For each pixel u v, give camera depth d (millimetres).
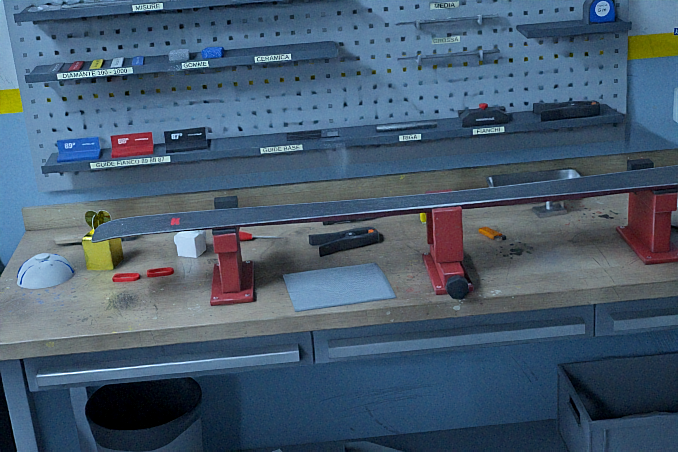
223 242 2178
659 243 2264
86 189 2696
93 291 2325
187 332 2141
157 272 2398
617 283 2175
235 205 2308
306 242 2501
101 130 2627
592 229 2451
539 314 2238
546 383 2995
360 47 2597
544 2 2589
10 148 2644
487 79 2648
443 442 2929
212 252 2485
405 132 2585
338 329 2218
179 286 2317
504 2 2582
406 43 2601
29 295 2330
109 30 2540
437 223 2185
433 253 2297
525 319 2240
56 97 2590
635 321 2221
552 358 2967
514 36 2614
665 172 2267
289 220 2180
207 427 2970
